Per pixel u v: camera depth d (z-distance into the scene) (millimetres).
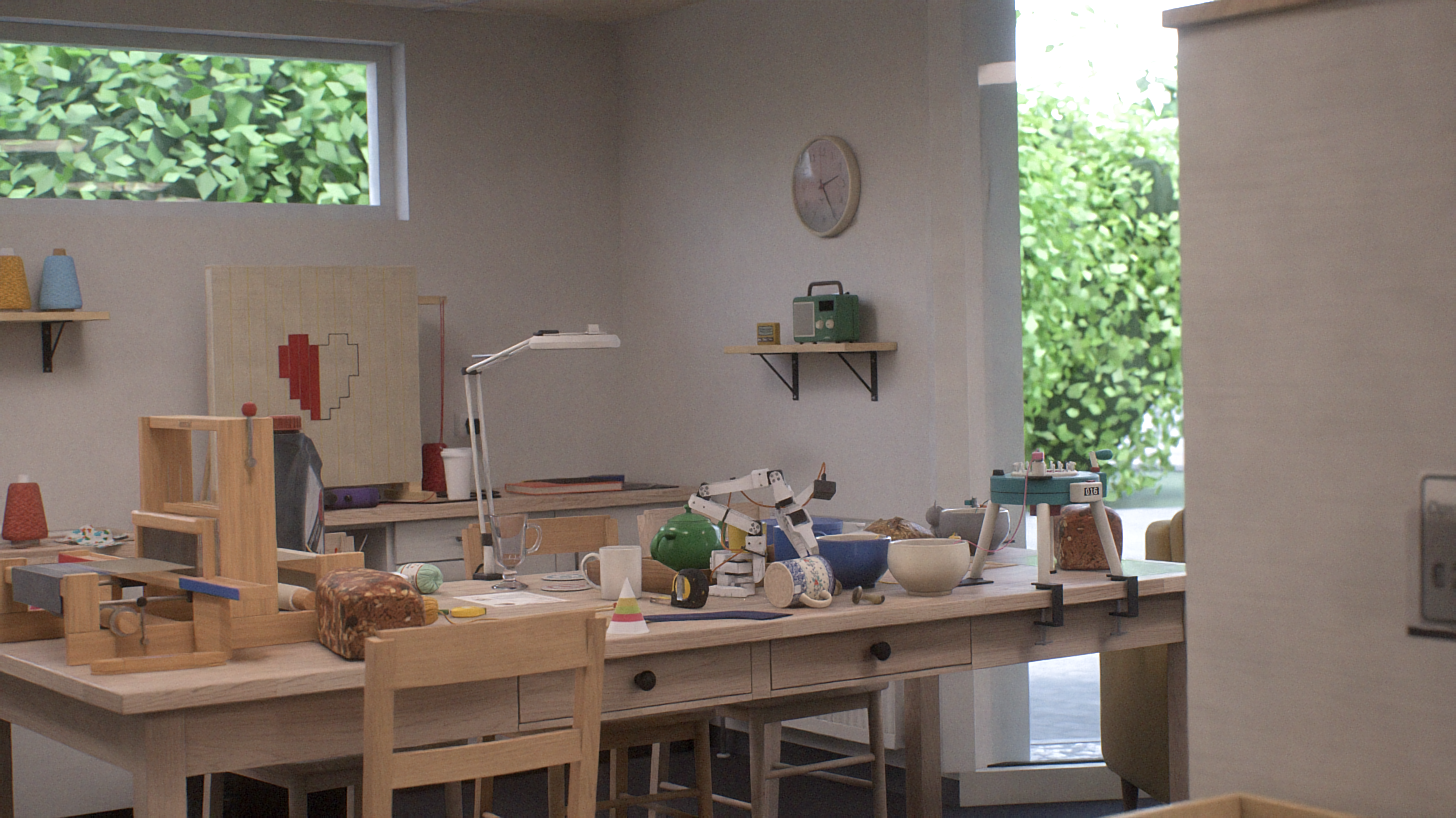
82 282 6044
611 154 7016
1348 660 2212
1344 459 2208
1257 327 2295
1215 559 2354
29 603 3572
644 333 6945
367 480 6231
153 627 3464
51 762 5433
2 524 5925
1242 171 2305
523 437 6841
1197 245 2360
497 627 3093
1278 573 2283
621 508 6435
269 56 6462
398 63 6629
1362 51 2173
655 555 4267
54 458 6004
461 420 6669
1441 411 2111
